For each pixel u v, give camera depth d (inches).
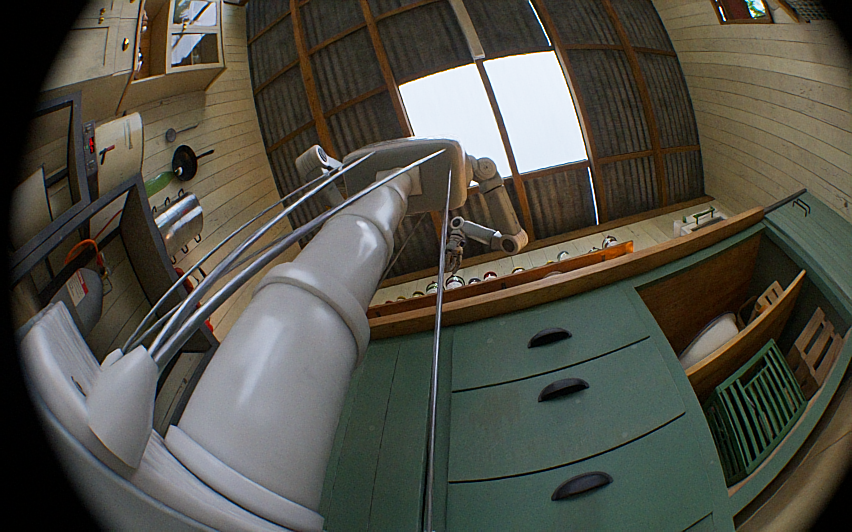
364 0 52.89
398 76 69.70
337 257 14.65
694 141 67.93
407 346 28.84
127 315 19.14
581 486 10.82
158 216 26.37
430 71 67.65
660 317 30.87
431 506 8.28
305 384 8.18
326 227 17.54
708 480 5.90
